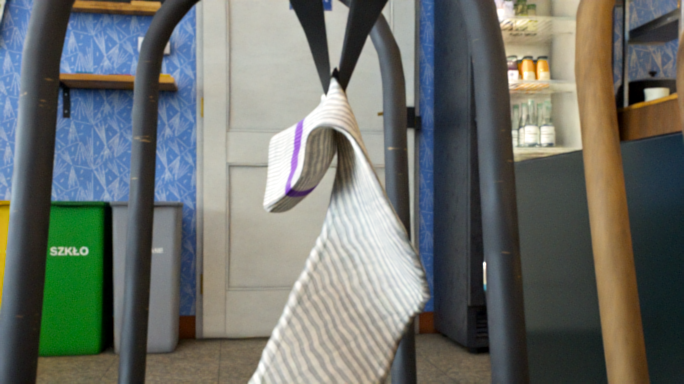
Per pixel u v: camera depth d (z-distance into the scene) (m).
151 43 0.596
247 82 3.662
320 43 0.377
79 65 3.601
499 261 0.570
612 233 0.577
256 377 0.386
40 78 0.579
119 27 3.627
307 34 0.374
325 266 0.402
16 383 0.529
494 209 0.580
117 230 3.250
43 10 0.592
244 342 3.539
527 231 2.417
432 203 3.816
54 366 3.018
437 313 3.703
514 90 3.593
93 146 3.605
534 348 2.358
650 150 1.692
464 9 0.626
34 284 0.548
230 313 3.626
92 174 3.603
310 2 0.363
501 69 0.605
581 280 2.030
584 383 2.015
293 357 0.389
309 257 0.404
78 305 3.232
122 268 3.253
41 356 3.218
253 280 3.656
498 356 0.557
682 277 1.569
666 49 3.984
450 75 3.503
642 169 1.724
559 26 3.737
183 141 3.659
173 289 3.287
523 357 0.556
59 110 3.588
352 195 0.395
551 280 2.227
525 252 2.433
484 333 3.265
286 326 0.393
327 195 3.707
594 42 0.613
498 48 0.609
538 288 2.325
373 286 0.401
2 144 3.554
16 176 0.563
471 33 0.619
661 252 1.646
